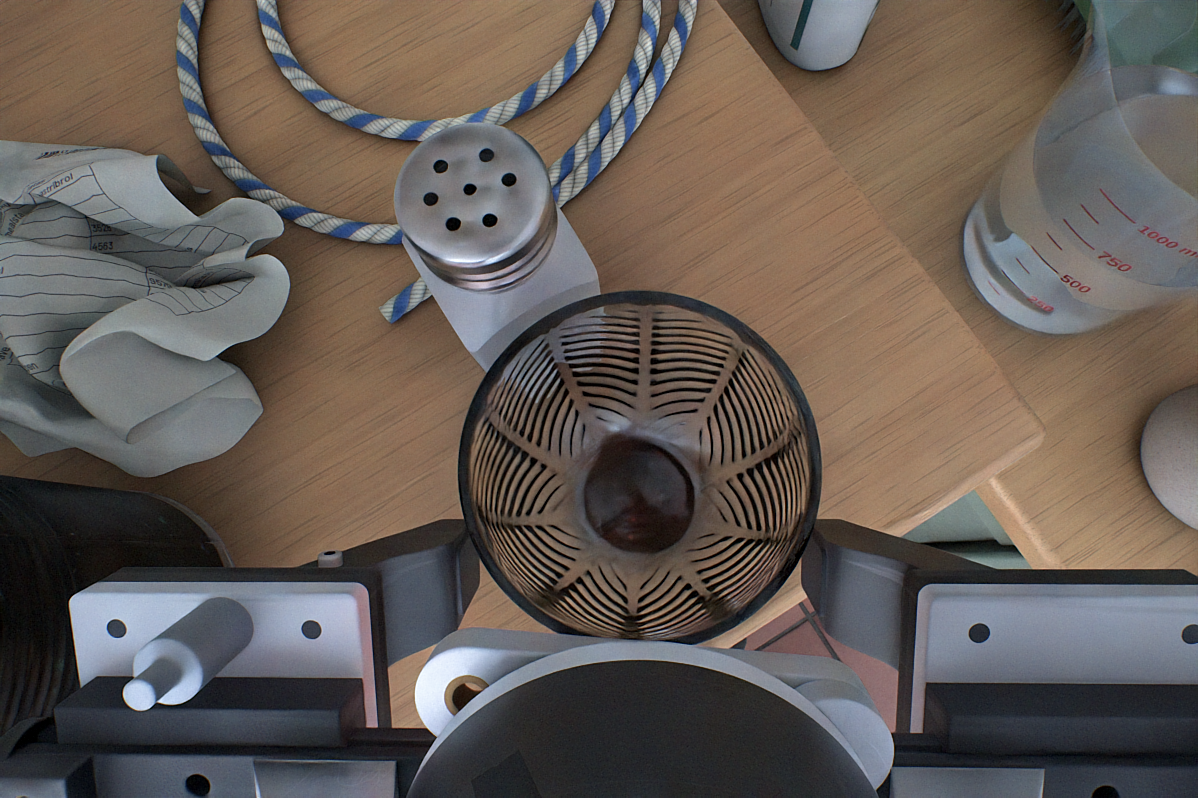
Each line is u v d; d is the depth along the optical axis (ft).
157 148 0.956
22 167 0.811
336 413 0.867
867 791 0.227
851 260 0.888
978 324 1.271
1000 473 1.212
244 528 0.840
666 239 0.902
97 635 0.341
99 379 0.734
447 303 0.662
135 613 0.338
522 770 0.193
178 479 0.856
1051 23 1.399
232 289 0.862
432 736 0.324
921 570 0.354
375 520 0.837
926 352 0.859
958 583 0.338
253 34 0.991
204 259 0.830
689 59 0.958
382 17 0.990
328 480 0.849
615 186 0.921
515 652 0.273
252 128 0.958
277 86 0.971
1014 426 0.836
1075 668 0.328
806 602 3.559
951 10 1.413
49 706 0.550
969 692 0.323
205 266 0.821
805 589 0.565
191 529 0.798
